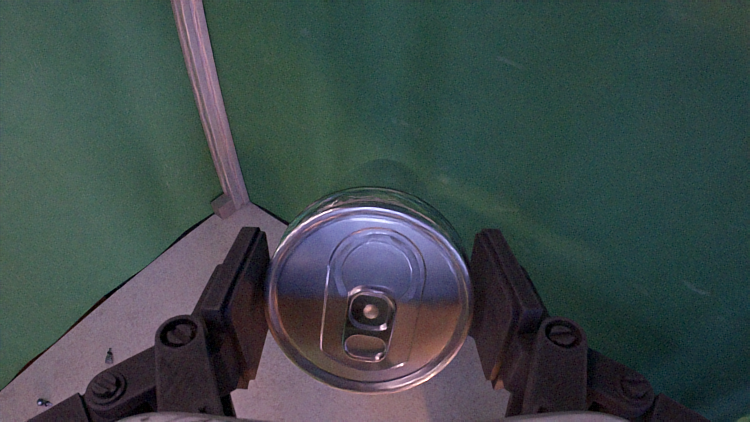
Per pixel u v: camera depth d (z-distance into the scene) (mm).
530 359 77
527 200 381
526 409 59
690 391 355
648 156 265
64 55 394
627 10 210
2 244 411
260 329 104
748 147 199
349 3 364
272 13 440
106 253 596
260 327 104
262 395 515
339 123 496
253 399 509
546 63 283
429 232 95
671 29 197
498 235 108
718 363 309
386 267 101
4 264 420
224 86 616
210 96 622
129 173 579
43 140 419
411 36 353
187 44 532
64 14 366
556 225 370
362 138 482
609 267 354
